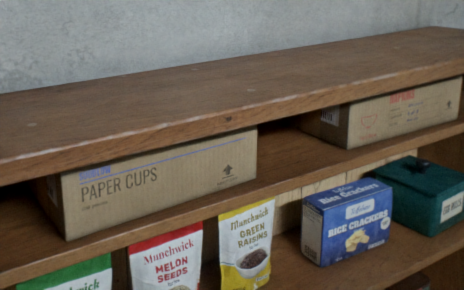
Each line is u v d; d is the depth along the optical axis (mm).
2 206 646
